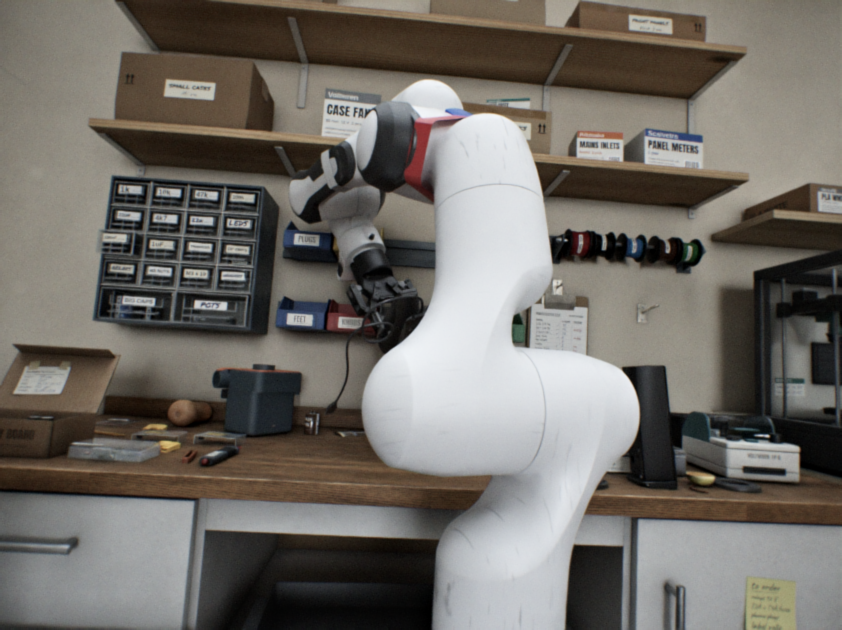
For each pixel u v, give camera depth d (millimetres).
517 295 407
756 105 1377
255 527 680
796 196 1158
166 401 1185
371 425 367
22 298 1204
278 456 815
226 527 678
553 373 397
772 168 1360
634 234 1316
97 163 1249
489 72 1301
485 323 384
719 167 1351
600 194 1273
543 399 379
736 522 702
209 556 700
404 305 787
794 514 699
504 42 1175
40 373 839
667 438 757
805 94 1390
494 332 382
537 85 1342
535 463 389
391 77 1319
